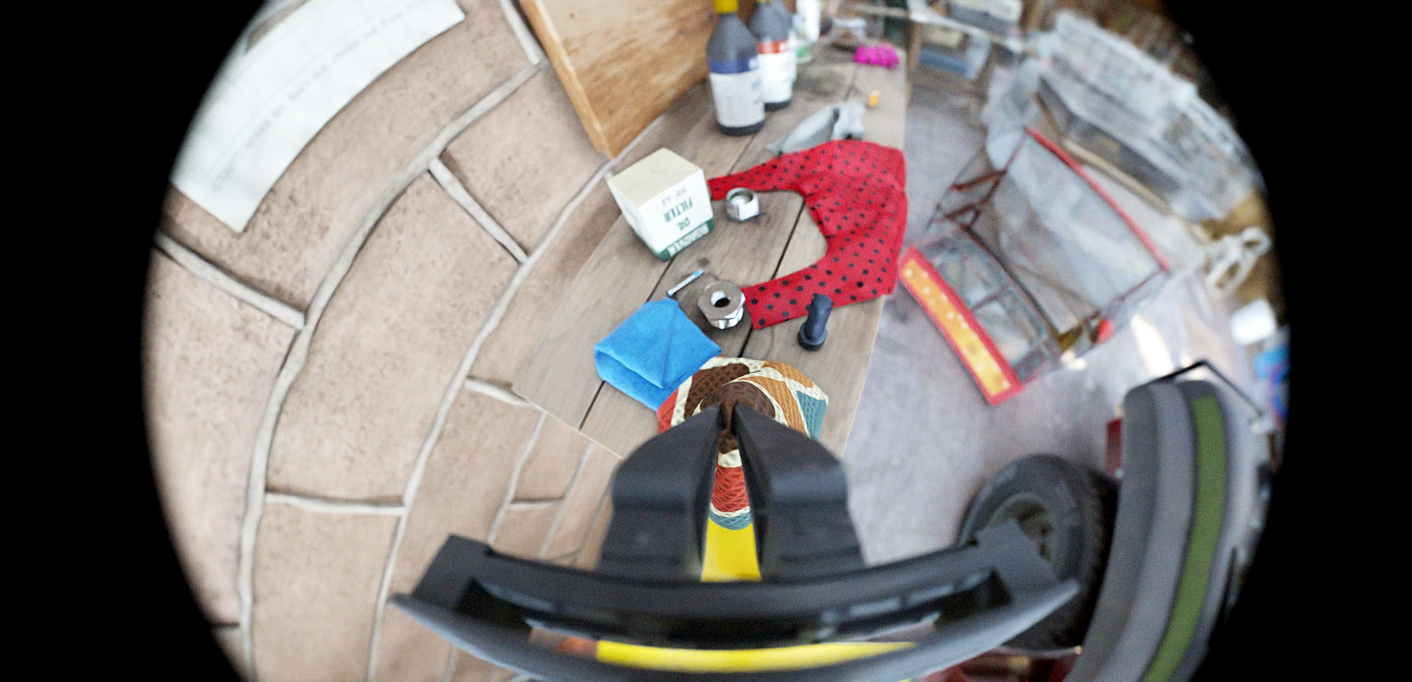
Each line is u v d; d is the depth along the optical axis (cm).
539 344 36.3
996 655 48.3
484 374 37.5
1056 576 35.3
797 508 6.6
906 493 91.8
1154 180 39.0
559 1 18.9
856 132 39.3
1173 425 20.7
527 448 49.5
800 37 54.7
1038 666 40.8
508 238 34.2
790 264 34.6
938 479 91.0
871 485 95.4
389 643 22.1
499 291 36.1
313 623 11.8
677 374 30.4
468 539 5.6
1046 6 333.8
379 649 20.1
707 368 30.1
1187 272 43.8
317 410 16.3
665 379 30.6
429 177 21.7
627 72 33.1
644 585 5.2
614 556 5.7
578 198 42.2
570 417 31.8
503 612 5.4
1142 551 18.5
